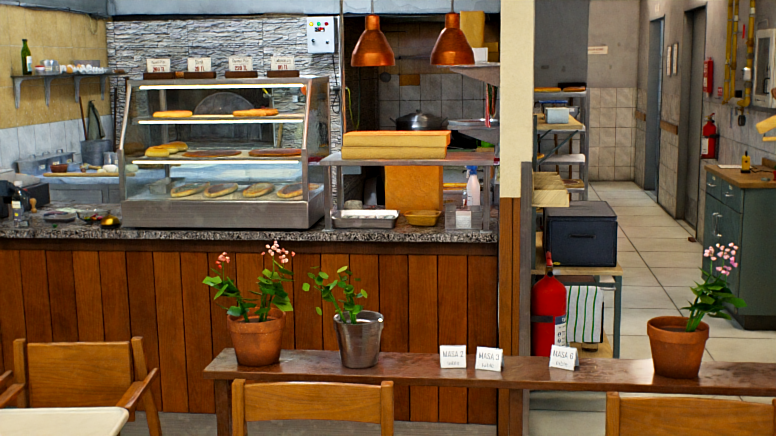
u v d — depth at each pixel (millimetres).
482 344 3595
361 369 2390
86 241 3741
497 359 2362
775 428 1955
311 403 2153
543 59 7029
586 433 3869
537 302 3736
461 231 3529
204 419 3815
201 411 3816
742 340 5106
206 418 3813
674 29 9160
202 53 6965
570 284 4250
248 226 3610
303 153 3527
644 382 2258
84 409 2216
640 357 4845
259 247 3642
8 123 5666
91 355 2473
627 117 11743
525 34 3296
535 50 7026
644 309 5774
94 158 6237
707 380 2264
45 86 6112
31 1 5935
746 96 6102
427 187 3940
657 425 2022
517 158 3379
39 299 3828
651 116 10859
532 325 3784
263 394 2150
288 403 2155
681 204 8962
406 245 3556
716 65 7340
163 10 7060
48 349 2470
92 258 3761
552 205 3483
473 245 3519
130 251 3733
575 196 7180
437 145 3508
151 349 3799
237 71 3670
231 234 3611
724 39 7079
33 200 4145
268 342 2414
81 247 3749
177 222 3649
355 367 2395
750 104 6321
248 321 2422
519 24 3293
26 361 2496
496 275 3538
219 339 3748
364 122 8051
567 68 7016
